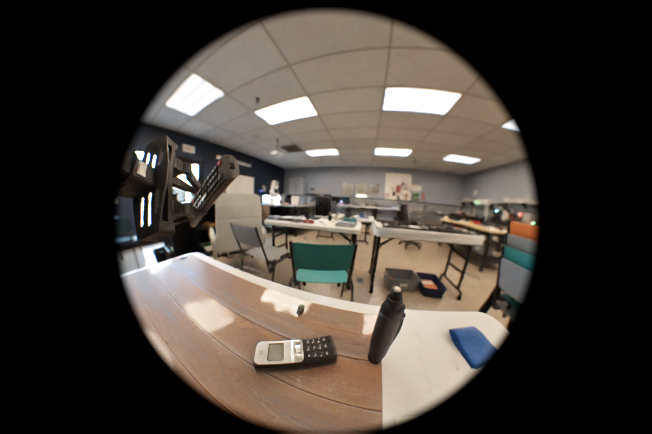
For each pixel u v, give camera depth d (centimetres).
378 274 181.7
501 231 147.8
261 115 224.1
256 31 69.2
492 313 80.7
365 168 598.8
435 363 14.8
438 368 13.8
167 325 16.4
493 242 283.7
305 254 70.9
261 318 25.4
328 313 29.0
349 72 128.2
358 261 225.1
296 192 713.5
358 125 262.4
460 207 491.8
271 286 37.9
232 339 18.8
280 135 320.5
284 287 38.1
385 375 14.7
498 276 47.2
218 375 12.1
